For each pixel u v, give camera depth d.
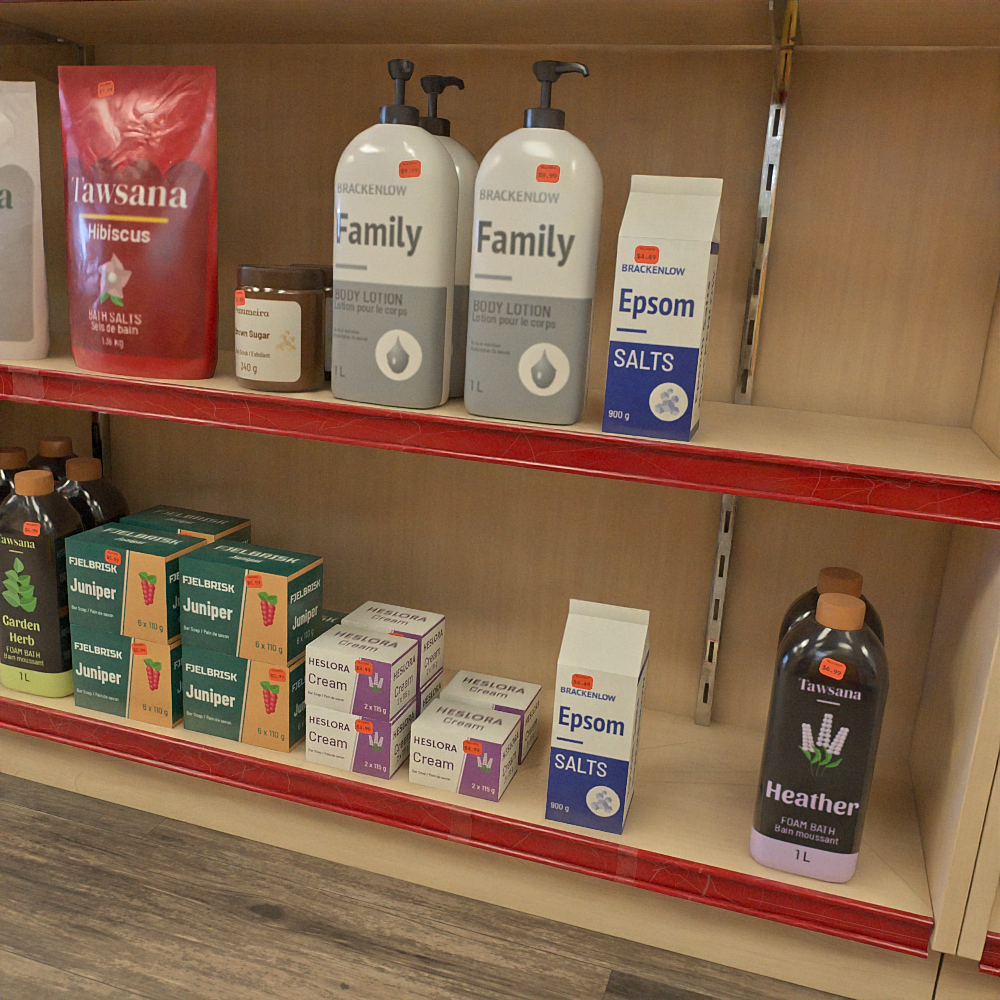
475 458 0.823
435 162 0.808
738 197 0.981
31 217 0.971
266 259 1.158
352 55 1.070
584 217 0.778
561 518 1.117
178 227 0.908
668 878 0.865
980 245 0.924
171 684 1.012
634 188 0.787
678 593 1.094
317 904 0.955
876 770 1.030
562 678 0.867
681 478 0.779
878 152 0.933
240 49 1.109
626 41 0.947
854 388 0.988
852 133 0.936
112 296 0.924
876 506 0.733
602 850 0.878
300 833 1.026
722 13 0.813
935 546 0.998
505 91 1.028
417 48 1.046
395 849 0.993
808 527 1.033
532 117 0.782
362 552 1.208
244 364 0.899
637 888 0.916
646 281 0.767
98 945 0.882
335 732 0.961
